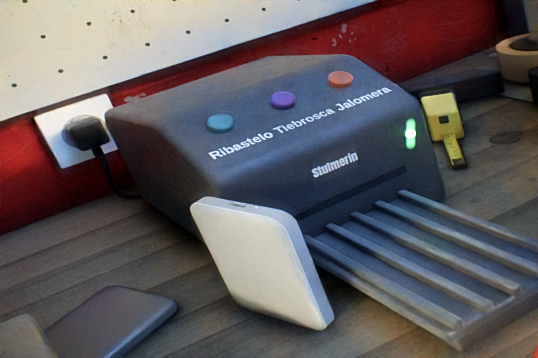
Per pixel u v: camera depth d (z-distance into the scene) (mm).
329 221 574
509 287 439
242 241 479
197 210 494
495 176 658
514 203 603
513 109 807
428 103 753
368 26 948
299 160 545
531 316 456
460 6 1018
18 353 399
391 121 580
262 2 839
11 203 774
